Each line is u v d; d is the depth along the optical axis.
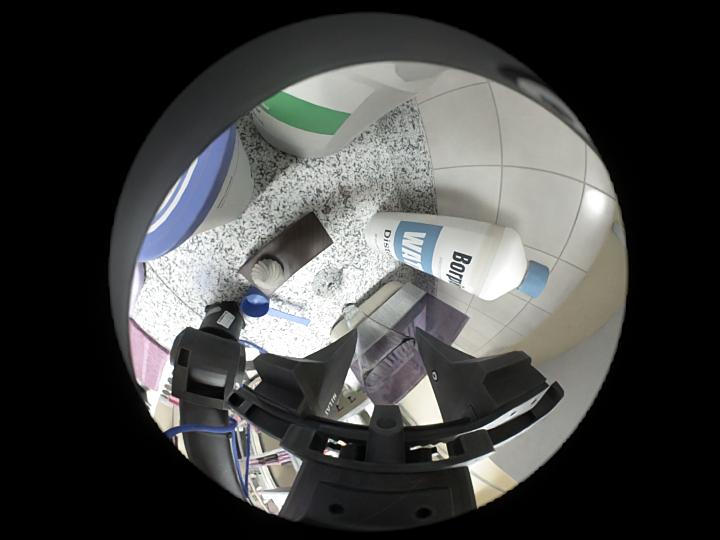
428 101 0.090
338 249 0.224
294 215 0.162
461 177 0.144
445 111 0.089
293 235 0.138
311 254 0.160
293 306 0.214
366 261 0.272
